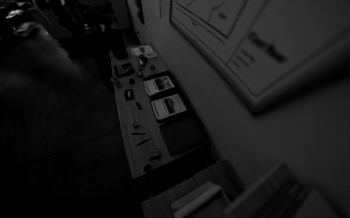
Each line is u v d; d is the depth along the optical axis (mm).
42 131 1464
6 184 1083
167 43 946
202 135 808
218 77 492
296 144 262
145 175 1331
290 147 279
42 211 1010
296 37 193
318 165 225
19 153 1272
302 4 167
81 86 1986
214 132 700
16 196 1042
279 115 286
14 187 1081
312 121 217
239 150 509
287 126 273
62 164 1277
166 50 1039
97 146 1452
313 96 203
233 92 435
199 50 528
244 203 243
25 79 1963
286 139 284
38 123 1520
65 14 846
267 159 366
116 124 1656
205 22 422
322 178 223
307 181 256
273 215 208
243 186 548
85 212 1059
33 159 1259
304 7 167
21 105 1649
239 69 359
